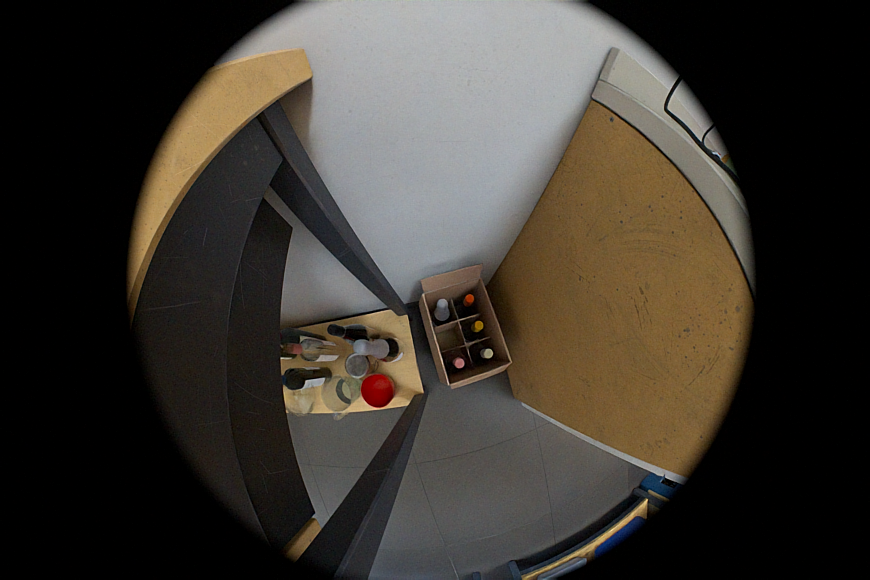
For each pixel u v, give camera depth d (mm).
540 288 428
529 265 458
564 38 75
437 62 110
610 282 219
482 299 618
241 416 71
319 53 72
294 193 143
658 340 140
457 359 518
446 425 687
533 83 134
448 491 551
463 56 106
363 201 266
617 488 433
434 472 594
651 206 128
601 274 235
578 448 595
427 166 238
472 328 598
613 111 119
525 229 436
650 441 120
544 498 496
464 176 269
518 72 122
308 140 149
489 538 411
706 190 58
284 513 52
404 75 118
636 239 161
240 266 108
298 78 68
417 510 501
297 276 398
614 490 432
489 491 544
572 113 168
